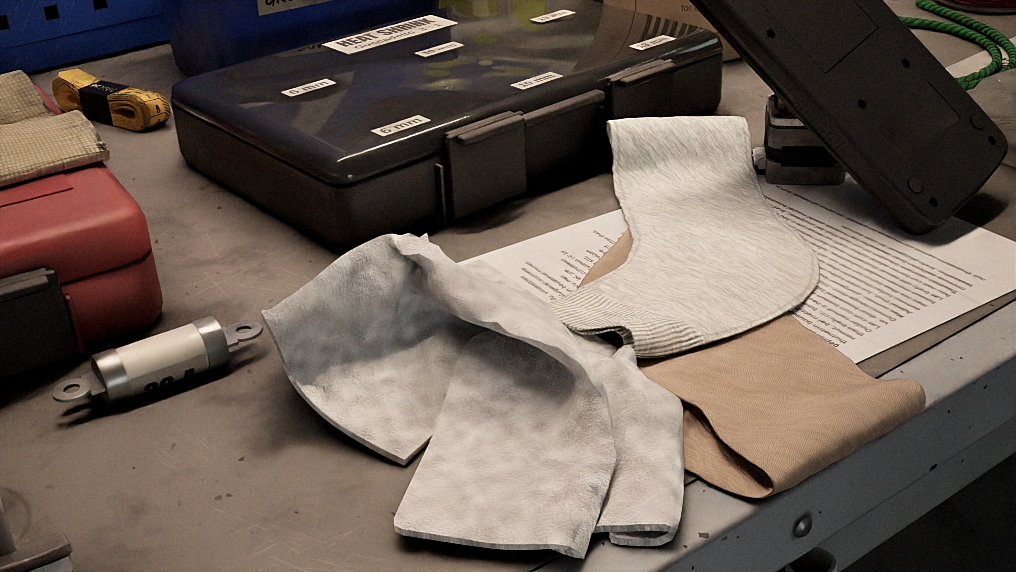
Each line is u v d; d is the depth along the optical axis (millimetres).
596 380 419
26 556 296
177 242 612
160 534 406
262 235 614
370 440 438
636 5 815
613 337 500
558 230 600
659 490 398
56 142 551
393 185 581
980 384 471
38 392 490
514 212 623
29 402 484
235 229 622
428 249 454
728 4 566
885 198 566
